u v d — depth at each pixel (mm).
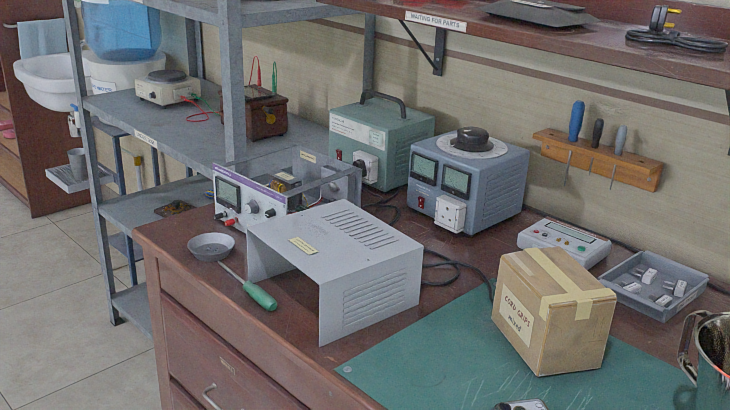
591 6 1304
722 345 843
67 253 3008
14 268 2878
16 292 2715
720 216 1261
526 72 1476
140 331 2513
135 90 2273
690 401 968
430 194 1435
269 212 1265
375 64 1805
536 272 1027
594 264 1295
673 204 1320
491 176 1353
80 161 2401
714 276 1301
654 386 995
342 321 1063
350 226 1172
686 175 1286
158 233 1368
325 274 1027
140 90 2137
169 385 1516
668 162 1304
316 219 1194
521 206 1483
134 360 2362
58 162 3288
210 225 1408
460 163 1353
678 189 1305
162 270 1371
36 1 2974
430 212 1451
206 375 1323
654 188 1318
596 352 1007
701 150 1253
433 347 1059
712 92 1211
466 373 1005
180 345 1376
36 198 3272
